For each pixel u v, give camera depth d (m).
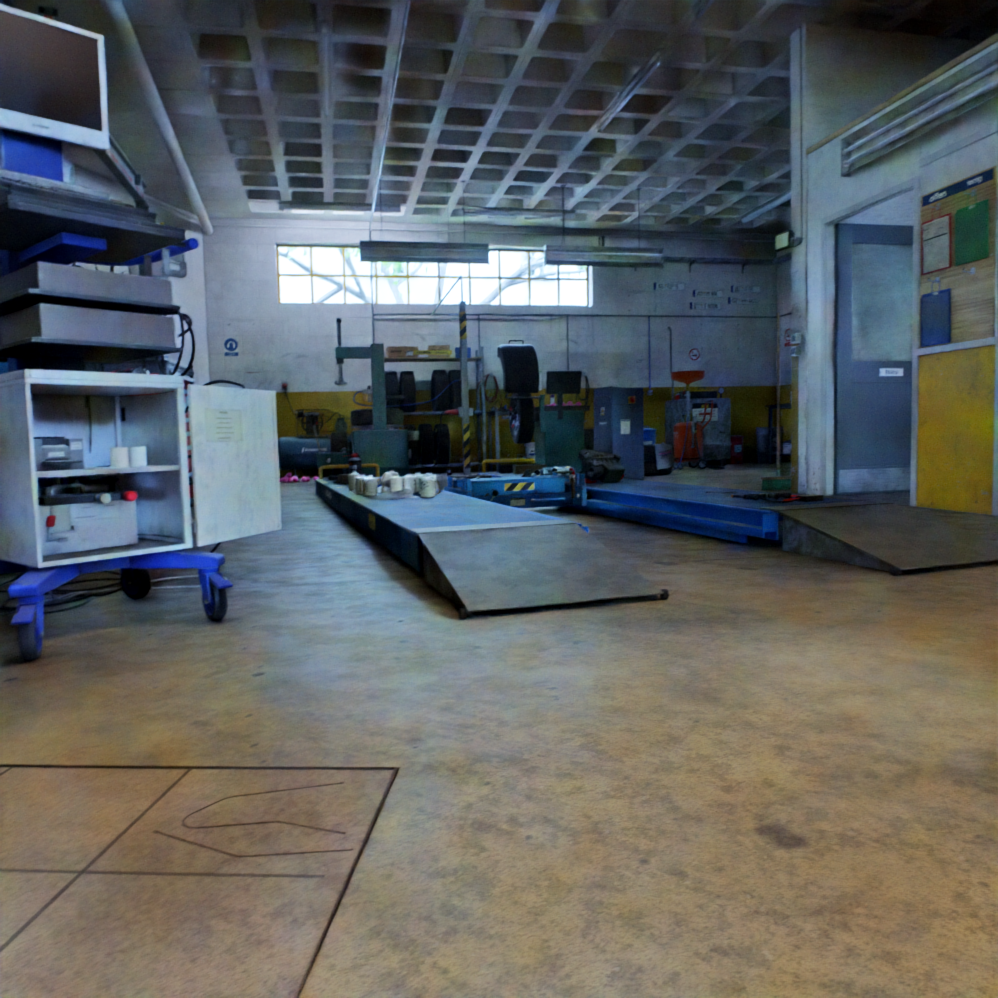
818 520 3.161
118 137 7.671
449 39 6.020
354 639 2.011
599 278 11.720
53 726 1.427
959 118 4.456
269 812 1.075
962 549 2.882
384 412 8.511
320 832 1.016
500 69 6.636
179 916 0.838
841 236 5.706
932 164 4.676
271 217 10.615
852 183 5.407
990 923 0.788
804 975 0.723
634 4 5.747
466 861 0.940
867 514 3.273
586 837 0.989
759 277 12.253
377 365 8.458
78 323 2.019
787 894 0.853
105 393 2.363
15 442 1.974
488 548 2.686
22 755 1.293
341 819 1.050
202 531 2.276
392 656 1.844
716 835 0.985
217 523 2.338
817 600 2.322
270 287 10.767
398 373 11.213
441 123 7.590
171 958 0.769
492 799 1.101
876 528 3.089
